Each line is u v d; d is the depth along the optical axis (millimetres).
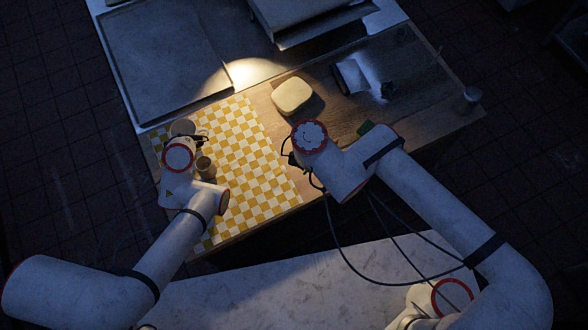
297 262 1285
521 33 2695
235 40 1586
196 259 1256
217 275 1274
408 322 979
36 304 662
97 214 2244
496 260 685
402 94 1463
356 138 1394
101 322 662
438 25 2739
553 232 2146
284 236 1667
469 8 2795
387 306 1225
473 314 650
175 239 839
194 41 1586
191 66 1537
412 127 1410
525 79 2545
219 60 1544
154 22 1631
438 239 1305
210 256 1387
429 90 1467
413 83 1481
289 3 1479
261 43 1577
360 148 801
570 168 2293
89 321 656
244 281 1265
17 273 682
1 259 2153
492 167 2306
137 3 1664
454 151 2353
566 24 2430
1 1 2921
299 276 1267
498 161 2321
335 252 1295
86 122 2489
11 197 2297
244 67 1531
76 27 2805
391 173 784
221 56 1555
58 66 2670
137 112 1458
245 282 1264
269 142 1397
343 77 1486
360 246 1302
